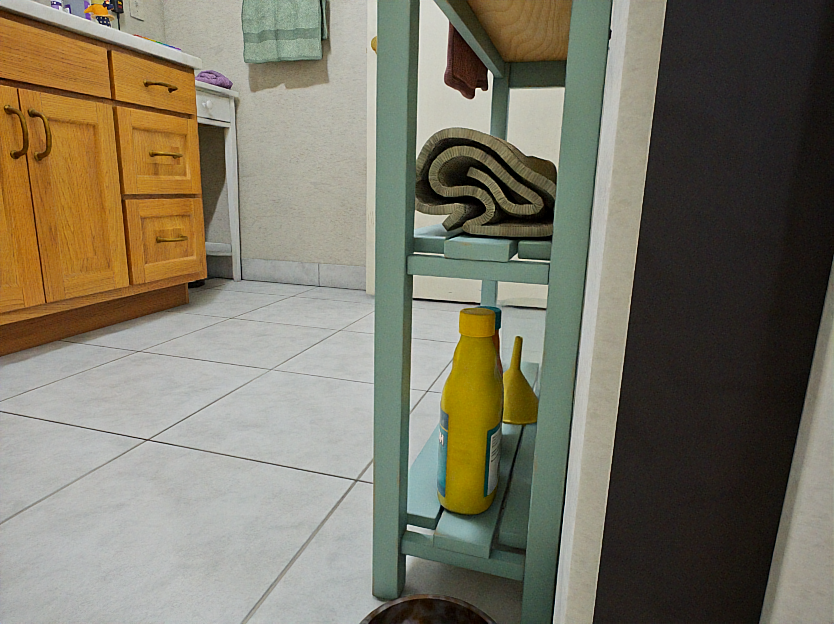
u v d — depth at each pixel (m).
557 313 0.464
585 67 0.418
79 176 1.375
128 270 1.570
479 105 1.891
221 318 1.756
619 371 0.215
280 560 0.639
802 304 0.187
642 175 0.198
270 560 0.639
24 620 0.543
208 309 1.874
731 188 0.186
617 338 0.213
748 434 0.201
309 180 2.261
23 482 0.787
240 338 1.538
